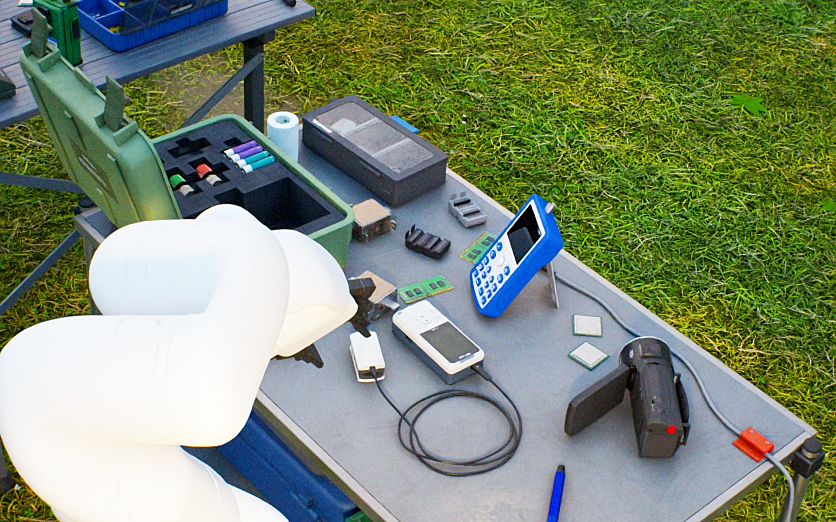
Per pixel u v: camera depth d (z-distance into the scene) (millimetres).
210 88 3302
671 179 3104
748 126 3310
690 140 3239
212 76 3346
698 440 1609
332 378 1660
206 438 878
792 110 3350
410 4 3694
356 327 1495
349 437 1584
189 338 872
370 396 1639
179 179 1818
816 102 3415
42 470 896
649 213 3000
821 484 2379
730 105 3382
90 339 885
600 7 3748
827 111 3393
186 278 960
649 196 3048
